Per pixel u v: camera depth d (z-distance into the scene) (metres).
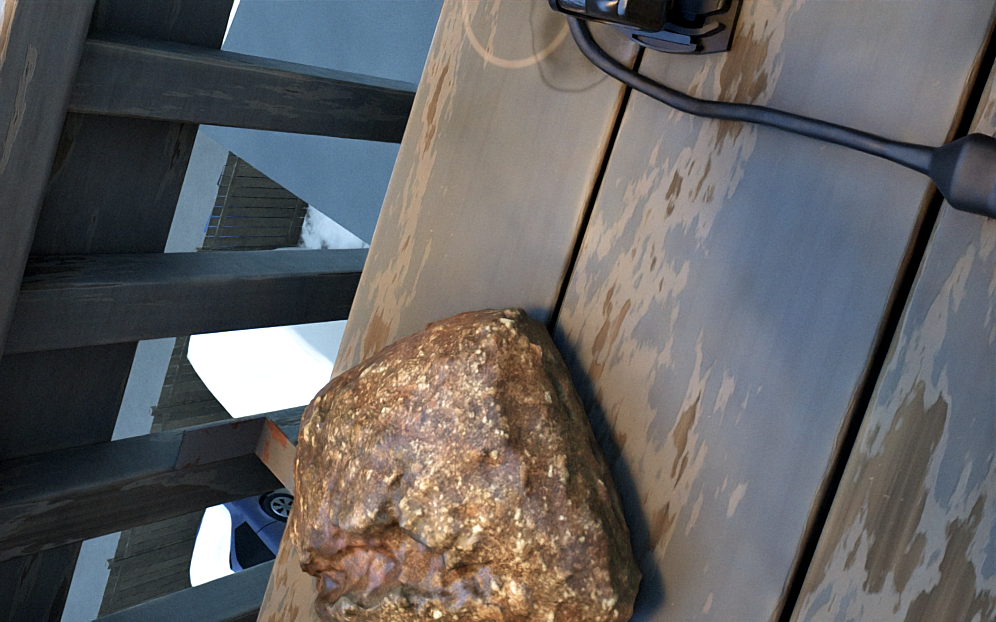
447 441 0.353
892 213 0.315
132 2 0.453
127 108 0.426
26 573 0.504
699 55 0.376
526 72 0.441
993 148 0.277
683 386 0.360
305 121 0.504
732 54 0.366
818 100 0.339
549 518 0.337
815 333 0.327
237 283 0.502
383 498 0.353
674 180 0.376
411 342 0.399
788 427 0.329
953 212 0.302
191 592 0.589
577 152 0.413
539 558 0.332
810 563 0.319
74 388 0.492
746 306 0.347
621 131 0.398
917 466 0.298
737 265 0.352
